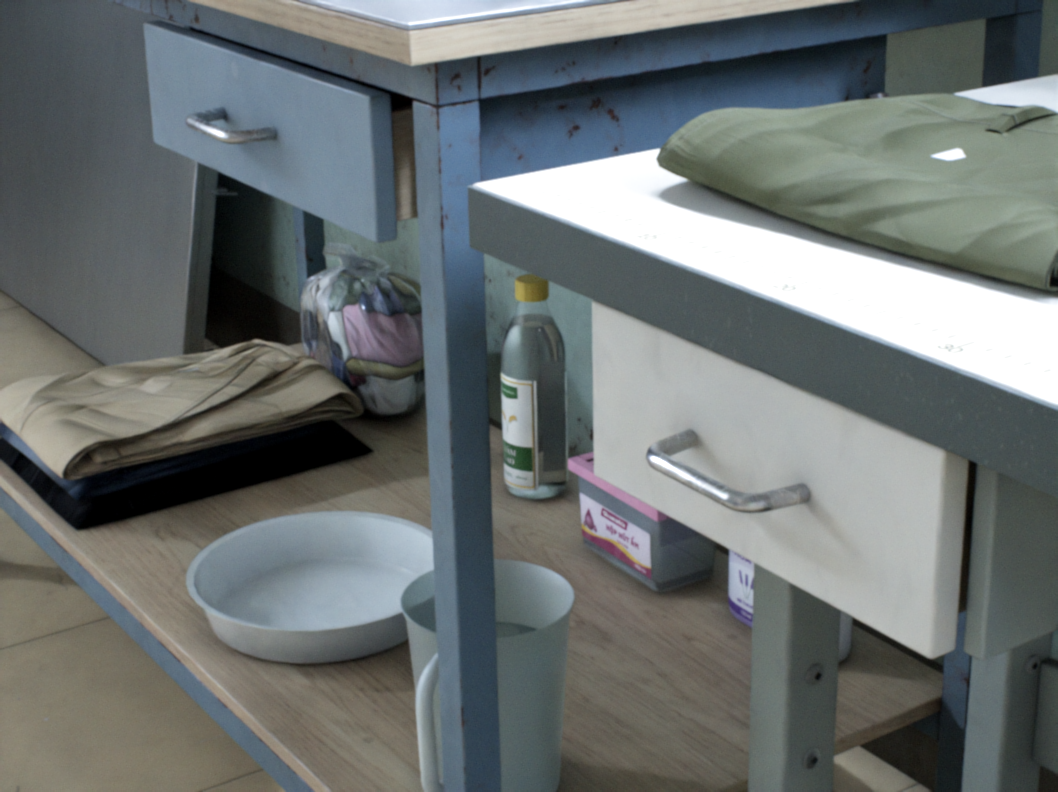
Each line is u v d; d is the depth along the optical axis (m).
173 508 1.975
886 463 0.781
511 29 1.062
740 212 0.940
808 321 0.794
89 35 2.954
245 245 2.874
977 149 0.981
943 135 1.009
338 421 2.196
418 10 1.062
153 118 1.438
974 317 0.781
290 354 2.141
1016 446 0.708
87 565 1.867
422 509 1.959
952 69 1.574
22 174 3.233
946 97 1.068
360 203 1.182
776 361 0.818
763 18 1.216
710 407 0.876
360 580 1.804
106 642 2.119
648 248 0.885
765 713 1.158
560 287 2.157
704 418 0.882
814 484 0.824
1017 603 0.784
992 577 0.769
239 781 1.846
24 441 2.001
